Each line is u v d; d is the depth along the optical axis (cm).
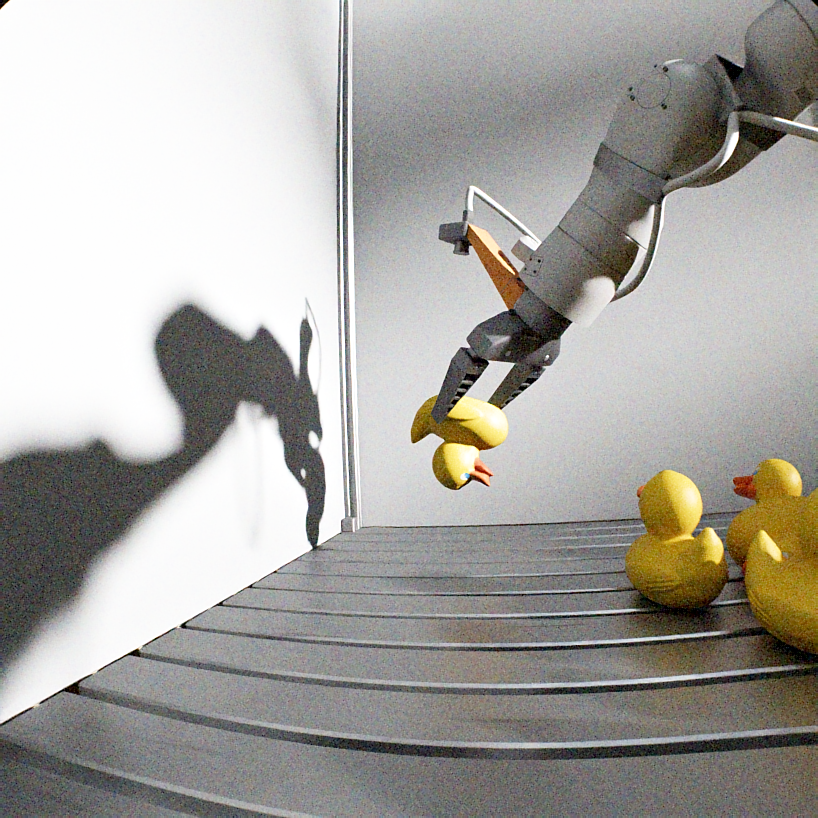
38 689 17.7
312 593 36.5
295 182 52.0
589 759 14.5
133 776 13.7
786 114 24.8
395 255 67.3
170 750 15.4
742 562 30.4
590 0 63.2
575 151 63.0
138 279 26.9
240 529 38.0
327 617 31.1
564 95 63.5
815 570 19.2
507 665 22.8
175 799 13.3
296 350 51.7
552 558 43.8
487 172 65.3
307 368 54.6
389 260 67.4
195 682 21.1
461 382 40.0
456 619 30.8
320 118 60.6
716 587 25.2
